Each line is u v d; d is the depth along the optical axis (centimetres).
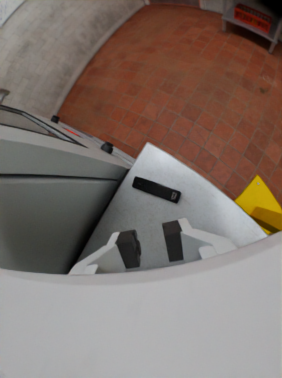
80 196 24.5
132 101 111.1
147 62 96.0
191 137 95.4
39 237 21.4
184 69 83.3
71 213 25.5
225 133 82.4
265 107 58.8
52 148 13.9
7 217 13.5
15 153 10.4
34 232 19.5
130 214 28.8
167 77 92.2
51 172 16.0
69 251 36.2
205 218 22.4
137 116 111.7
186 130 96.1
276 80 41.2
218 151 87.7
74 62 112.4
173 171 23.9
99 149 37.3
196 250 5.3
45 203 18.1
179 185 23.8
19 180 12.6
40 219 19.1
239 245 19.7
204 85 80.1
